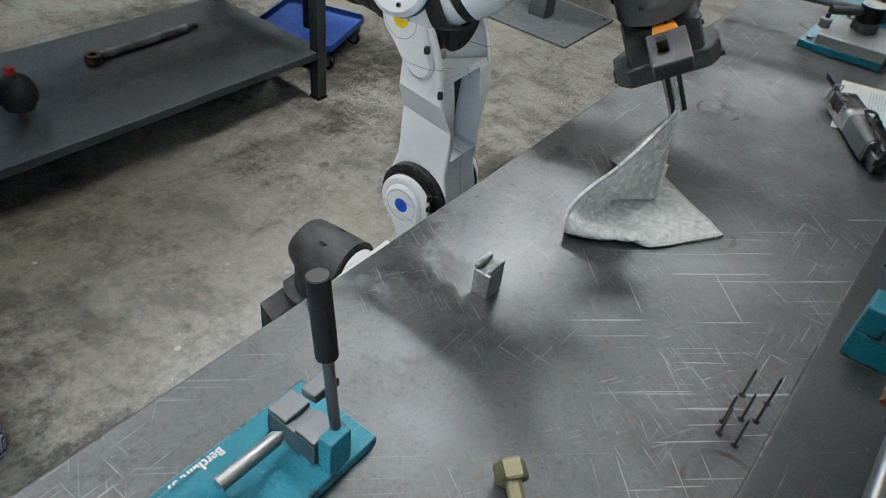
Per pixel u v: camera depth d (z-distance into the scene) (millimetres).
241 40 2799
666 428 731
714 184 1087
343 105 2914
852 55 1471
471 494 651
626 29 855
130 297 1997
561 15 3837
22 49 2554
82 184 2349
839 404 753
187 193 2372
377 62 3231
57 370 1790
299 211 2363
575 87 3248
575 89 3234
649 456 703
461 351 779
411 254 893
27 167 2091
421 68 1213
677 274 918
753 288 912
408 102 1304
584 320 836
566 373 771
